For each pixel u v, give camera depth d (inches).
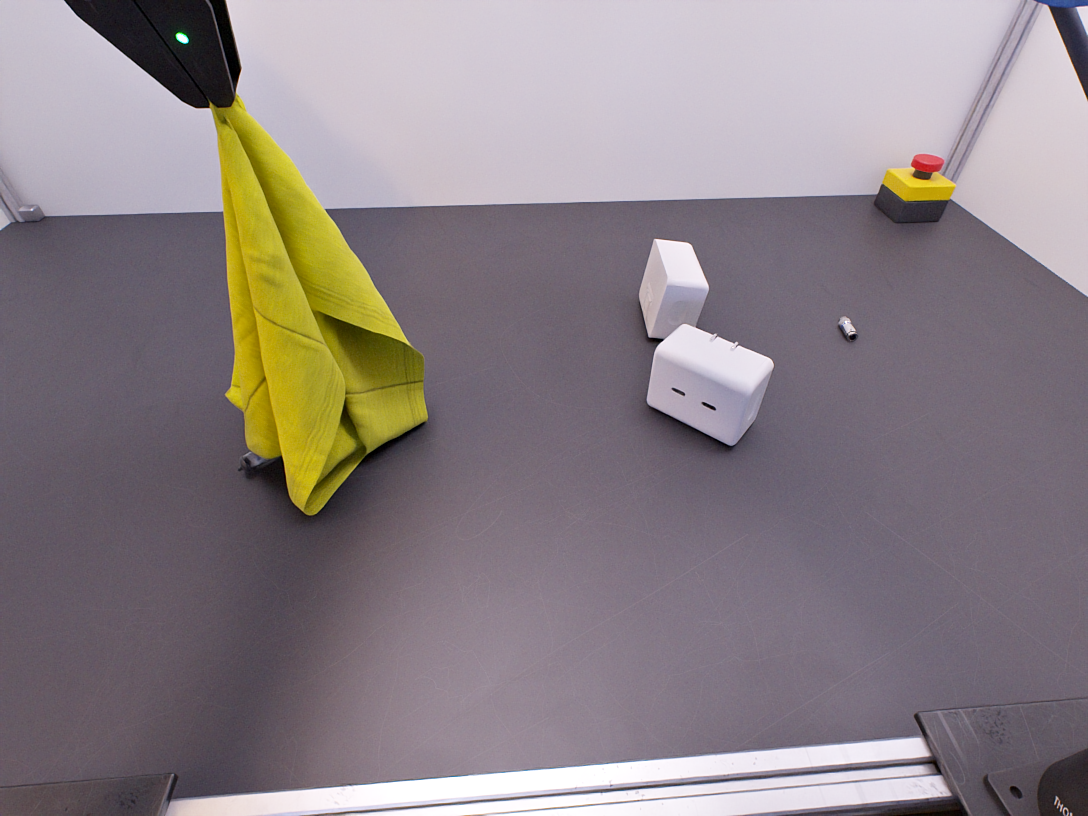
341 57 28.77
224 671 14.36
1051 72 28.63
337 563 16.62
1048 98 28.85
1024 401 21.90
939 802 11.61
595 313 26.08
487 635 15.08
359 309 16.89
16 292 27.09
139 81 28.82
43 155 30.82
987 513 18.05
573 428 20.69
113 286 27.52
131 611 15.51
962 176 34.53
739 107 31.82
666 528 17.57
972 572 16.52
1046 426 20.91
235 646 14.83
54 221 32.53
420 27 28.15
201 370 22.96
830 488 18.75
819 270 29.02
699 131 32.54
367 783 11.61
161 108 29.72
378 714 13.65
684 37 29.30
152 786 11.32
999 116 31.75
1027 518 17.92
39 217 32.52
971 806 11.16
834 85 31.41
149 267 28.85
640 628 15.24
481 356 23.73
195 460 19.47
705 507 18.16
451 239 31.23
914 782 11.65
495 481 18.88
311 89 29.64
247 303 15.63
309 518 17.76
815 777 11.89
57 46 27.58
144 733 13.32
